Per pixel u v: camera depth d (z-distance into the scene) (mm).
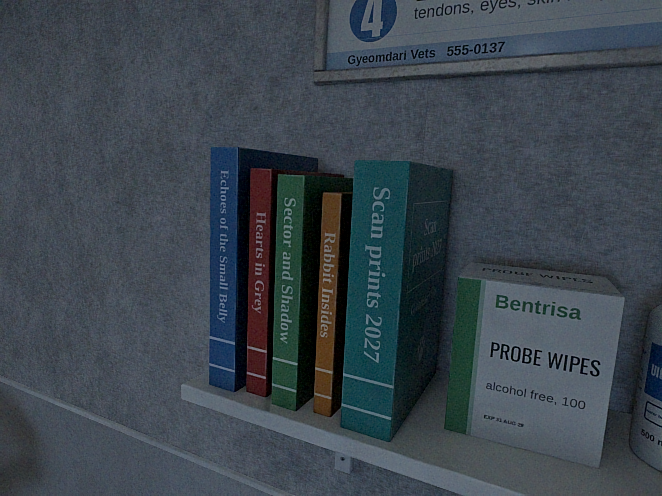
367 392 406
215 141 684
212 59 670
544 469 374
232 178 450
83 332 885
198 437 773
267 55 626
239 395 477
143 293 795
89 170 822
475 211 524
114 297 831
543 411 390
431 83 530
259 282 459
